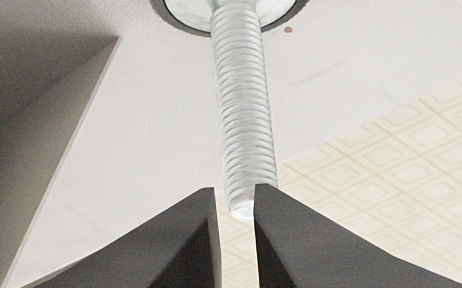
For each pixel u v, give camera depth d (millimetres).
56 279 111
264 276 129
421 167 1738
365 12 215
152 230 128
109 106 233
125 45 217
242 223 1836
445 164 1737
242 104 182
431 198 1818
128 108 234
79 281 110
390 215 1853
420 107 1606
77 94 210
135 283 108
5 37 212
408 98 239
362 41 222
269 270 124
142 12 210
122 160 250
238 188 176
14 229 185
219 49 189
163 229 128
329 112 241
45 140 206
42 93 228
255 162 177
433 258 1991
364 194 1791
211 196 142
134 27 213
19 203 192
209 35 208
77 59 220
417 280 102
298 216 129
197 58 222
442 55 228
